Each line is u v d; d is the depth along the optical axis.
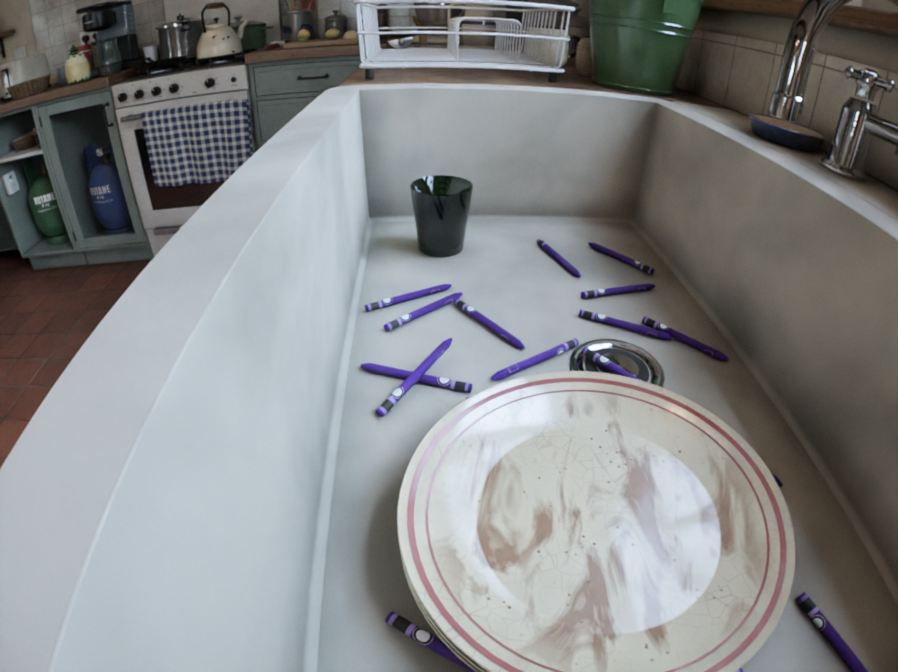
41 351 1.478
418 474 0.295
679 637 0.214
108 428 0.114
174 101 1.585
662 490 0.301
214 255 0.197
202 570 0.137
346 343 0.456
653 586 0.244
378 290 0.539
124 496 0.102
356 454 0.352
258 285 0.222
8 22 1.608
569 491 0.301
